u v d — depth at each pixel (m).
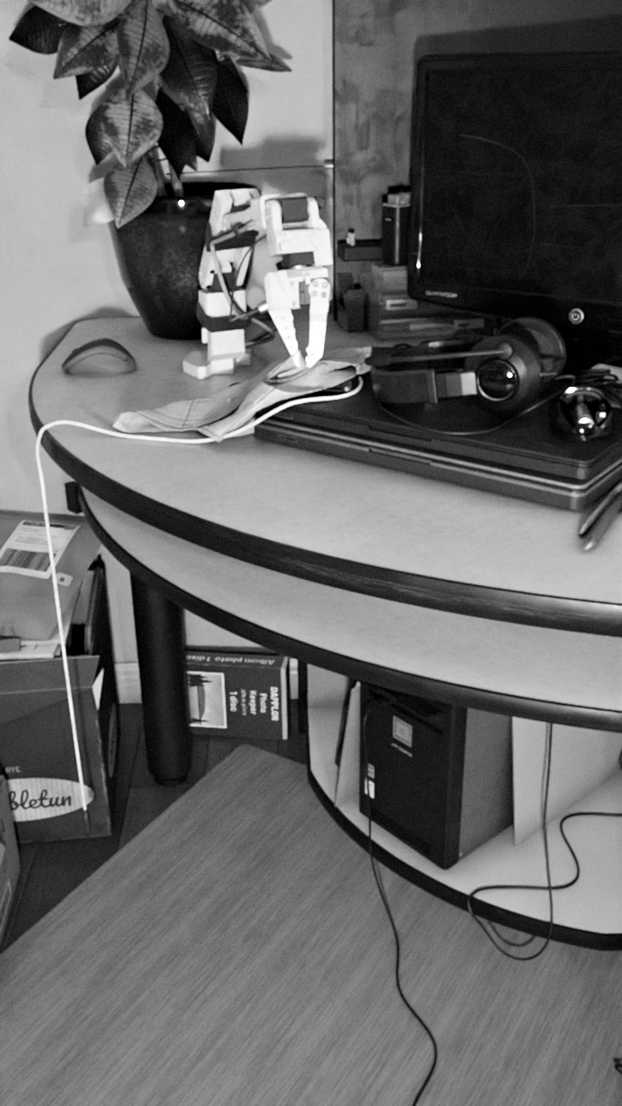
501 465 0.953
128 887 1.556
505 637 0.959
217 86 1.403
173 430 1.141
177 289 1.478
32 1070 1.270
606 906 1.372
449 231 1.324
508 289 1.302
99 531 1.206
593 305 1.243
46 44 1.372
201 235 1.441
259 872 1.581
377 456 1.021
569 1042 1.296
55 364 1.425
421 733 1.376
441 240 1.334
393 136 1.540
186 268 1.461
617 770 1.631
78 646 1.848
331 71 1.576
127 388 1.308
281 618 0.999
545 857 1.460
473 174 1.281
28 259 1.679
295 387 1.093
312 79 1.580
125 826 1.687
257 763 1.834
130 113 1.356
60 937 1.467
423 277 1.365
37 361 1.748
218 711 1.897
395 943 1.448
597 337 1.282
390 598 0.821
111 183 1.393
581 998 1.357
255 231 1.196
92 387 1.315
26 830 1.640
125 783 1.790
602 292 1.235
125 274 1.507
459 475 0.971
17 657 1.519
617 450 0.941
